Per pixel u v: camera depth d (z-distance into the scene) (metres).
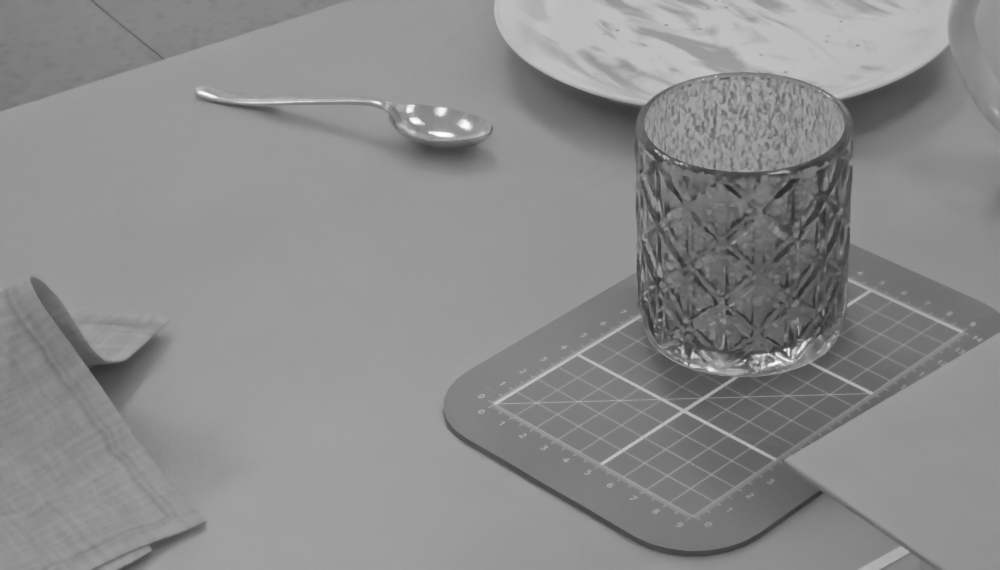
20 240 0.919
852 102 0.983
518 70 1.019
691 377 0.819
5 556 0.749
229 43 1.053
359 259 0.897
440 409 0.814
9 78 2.653
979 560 0.640
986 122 0.964
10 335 0.775
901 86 0.993
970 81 0.917
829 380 0.814
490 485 0.777
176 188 0.948
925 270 0.874
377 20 1.065
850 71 0.987
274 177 0.952
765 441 0.787
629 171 0.943
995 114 0.918
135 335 0.846
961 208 0.909
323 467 0.789
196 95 1.013
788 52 1.009
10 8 2.803
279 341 0.853
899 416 0.693
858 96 0.987
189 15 2.767
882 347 0.829
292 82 1.019
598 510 0.760
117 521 0.762
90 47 2.709
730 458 0.780
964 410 0.692
